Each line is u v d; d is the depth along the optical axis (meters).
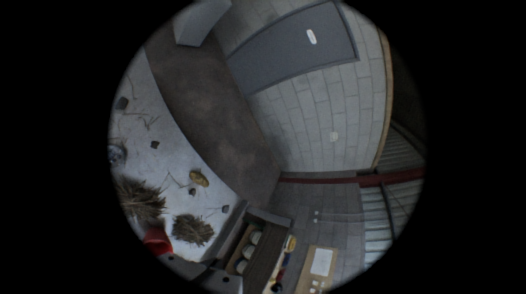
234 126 1.492
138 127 0.142
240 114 1.631
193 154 0.324
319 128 1.538
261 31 0.853
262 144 2.114
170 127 0.248
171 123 0.251
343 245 0.696
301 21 0.609
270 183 2.201
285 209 1.730
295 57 1.000
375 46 0.398
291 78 1.224
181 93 0.771
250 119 1.856
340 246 0.708
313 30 0.650
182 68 0.720
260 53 1.110
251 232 1.179
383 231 0.537
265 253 0.257
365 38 0.408
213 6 0.303
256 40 0.974
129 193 0.083
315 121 1.496
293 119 1.647
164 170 0.214
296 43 0.857
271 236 0.325
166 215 0.173
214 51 1.098
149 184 0.157
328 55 0.806
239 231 1.186
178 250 0.142
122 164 0.088
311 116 1.475
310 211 1.473
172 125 0.255
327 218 1.205
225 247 0.876
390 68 0.432
